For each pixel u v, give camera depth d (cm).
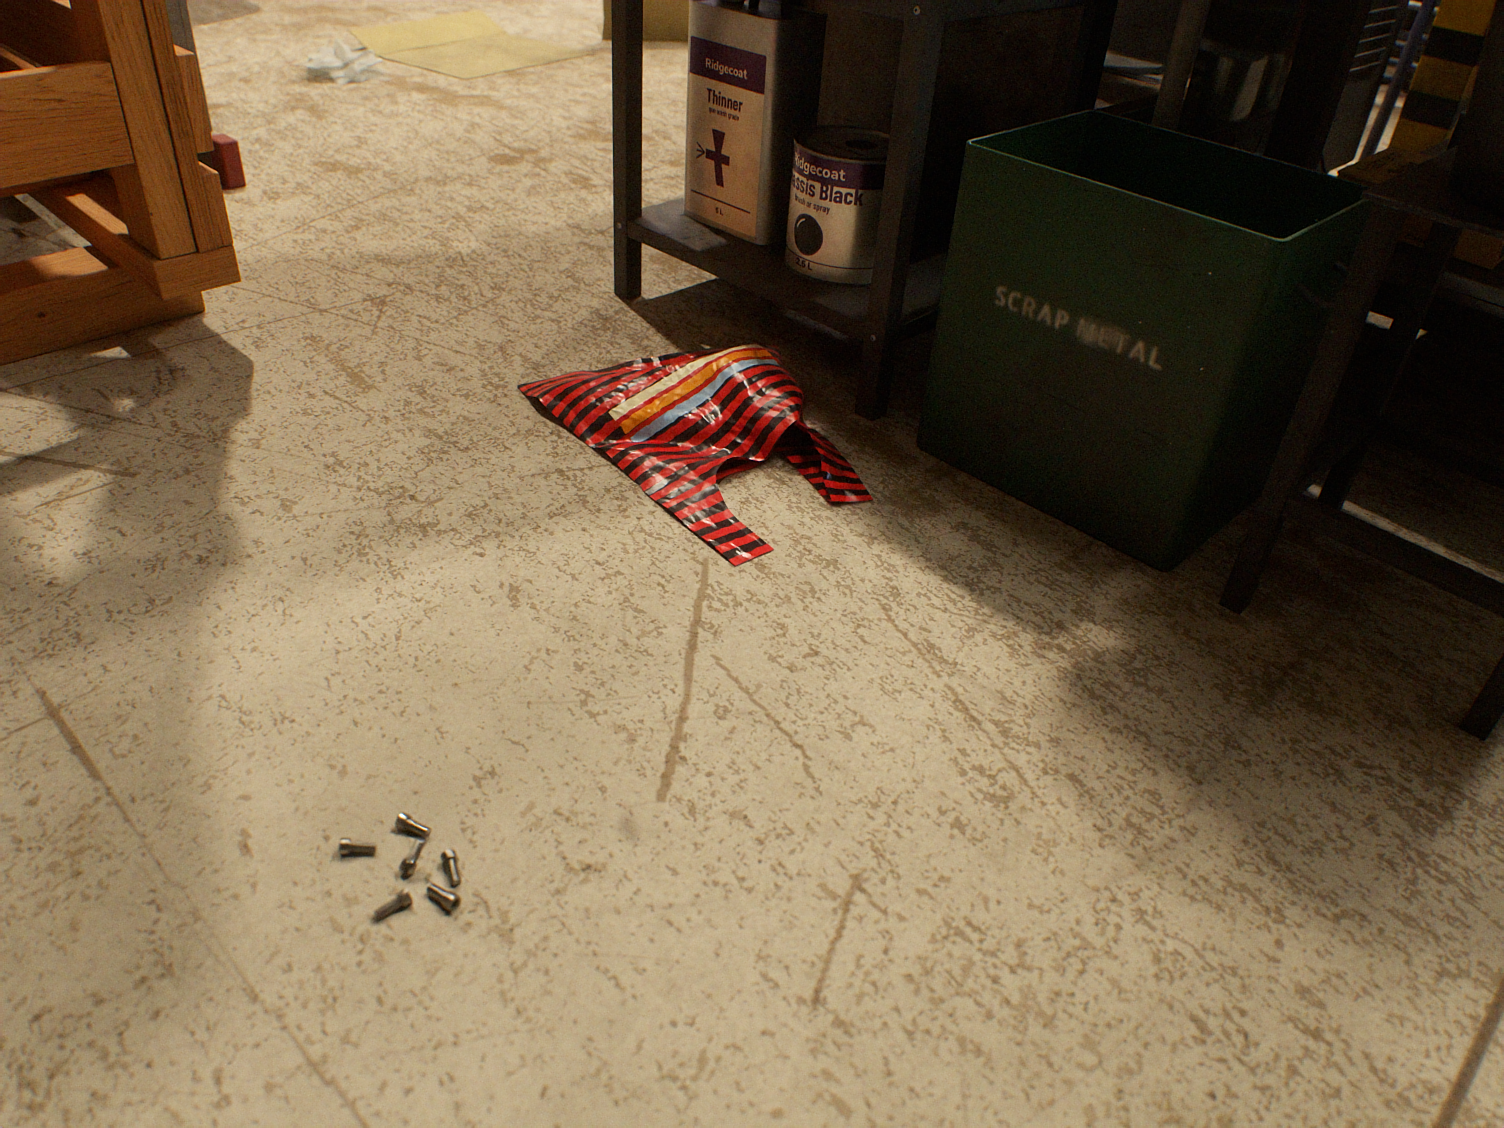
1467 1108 68.6
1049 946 77.0
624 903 77.7
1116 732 94.8
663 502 118.3
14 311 132.8
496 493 118.5
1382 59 197.0
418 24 291.1
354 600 102.6
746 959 74.7
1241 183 117.3
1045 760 91.6
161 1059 66.0
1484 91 82.8
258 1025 68.3
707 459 123.9
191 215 128.8
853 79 157.8
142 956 71.6
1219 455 107.5
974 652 102.3
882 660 100.6
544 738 90.0
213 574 104.3
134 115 119.7
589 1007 71.0
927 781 88.9
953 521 119.8
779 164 144.6
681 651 99.8
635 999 71.7
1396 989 75.5
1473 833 87.7
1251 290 96.0
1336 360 93.0
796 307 138.1
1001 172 108.9
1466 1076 70.4
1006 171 108.5
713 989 72.7
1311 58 117.5
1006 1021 72.1
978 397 122.1
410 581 105.4
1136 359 106.6
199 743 87.0
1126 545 115.9
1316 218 113.3
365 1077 66.2
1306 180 112.5
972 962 75.6
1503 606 91.1
